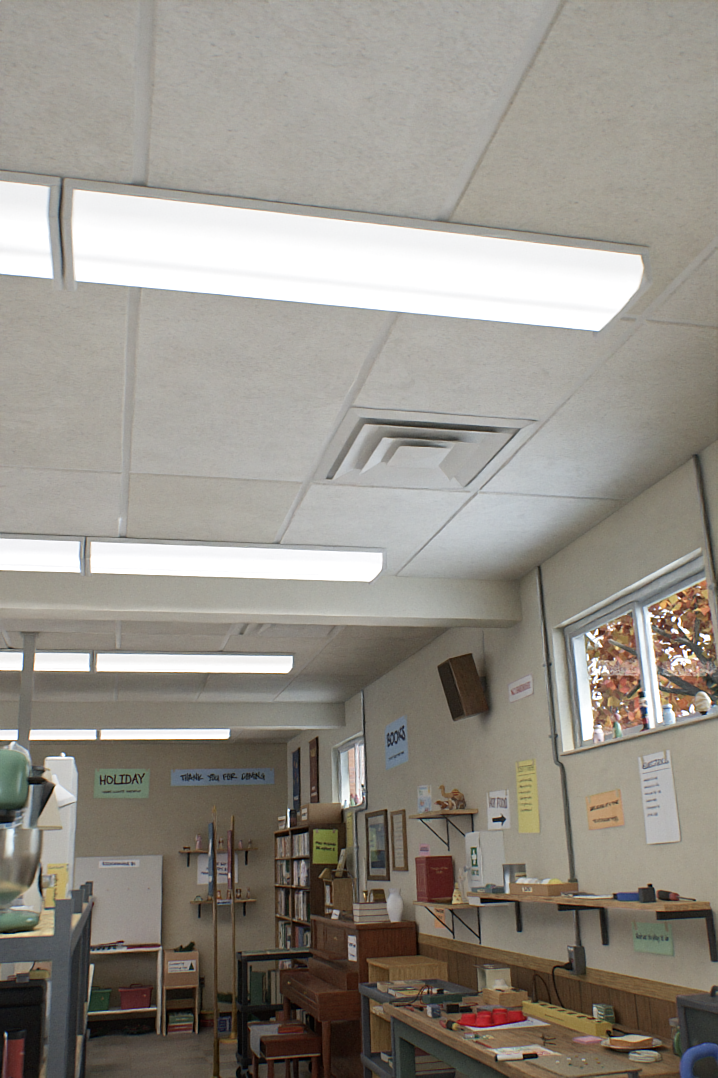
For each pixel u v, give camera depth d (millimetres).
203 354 2547
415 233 2026
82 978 3391
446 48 1607
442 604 4635
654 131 1810
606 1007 3655
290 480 3429
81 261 1981
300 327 2436
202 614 4388
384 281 2089
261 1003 7255
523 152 1854
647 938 3498
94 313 2342
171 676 6852
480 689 5038
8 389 2696
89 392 2729
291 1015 8604
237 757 10763
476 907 5017
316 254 1995
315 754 9302
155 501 3562
